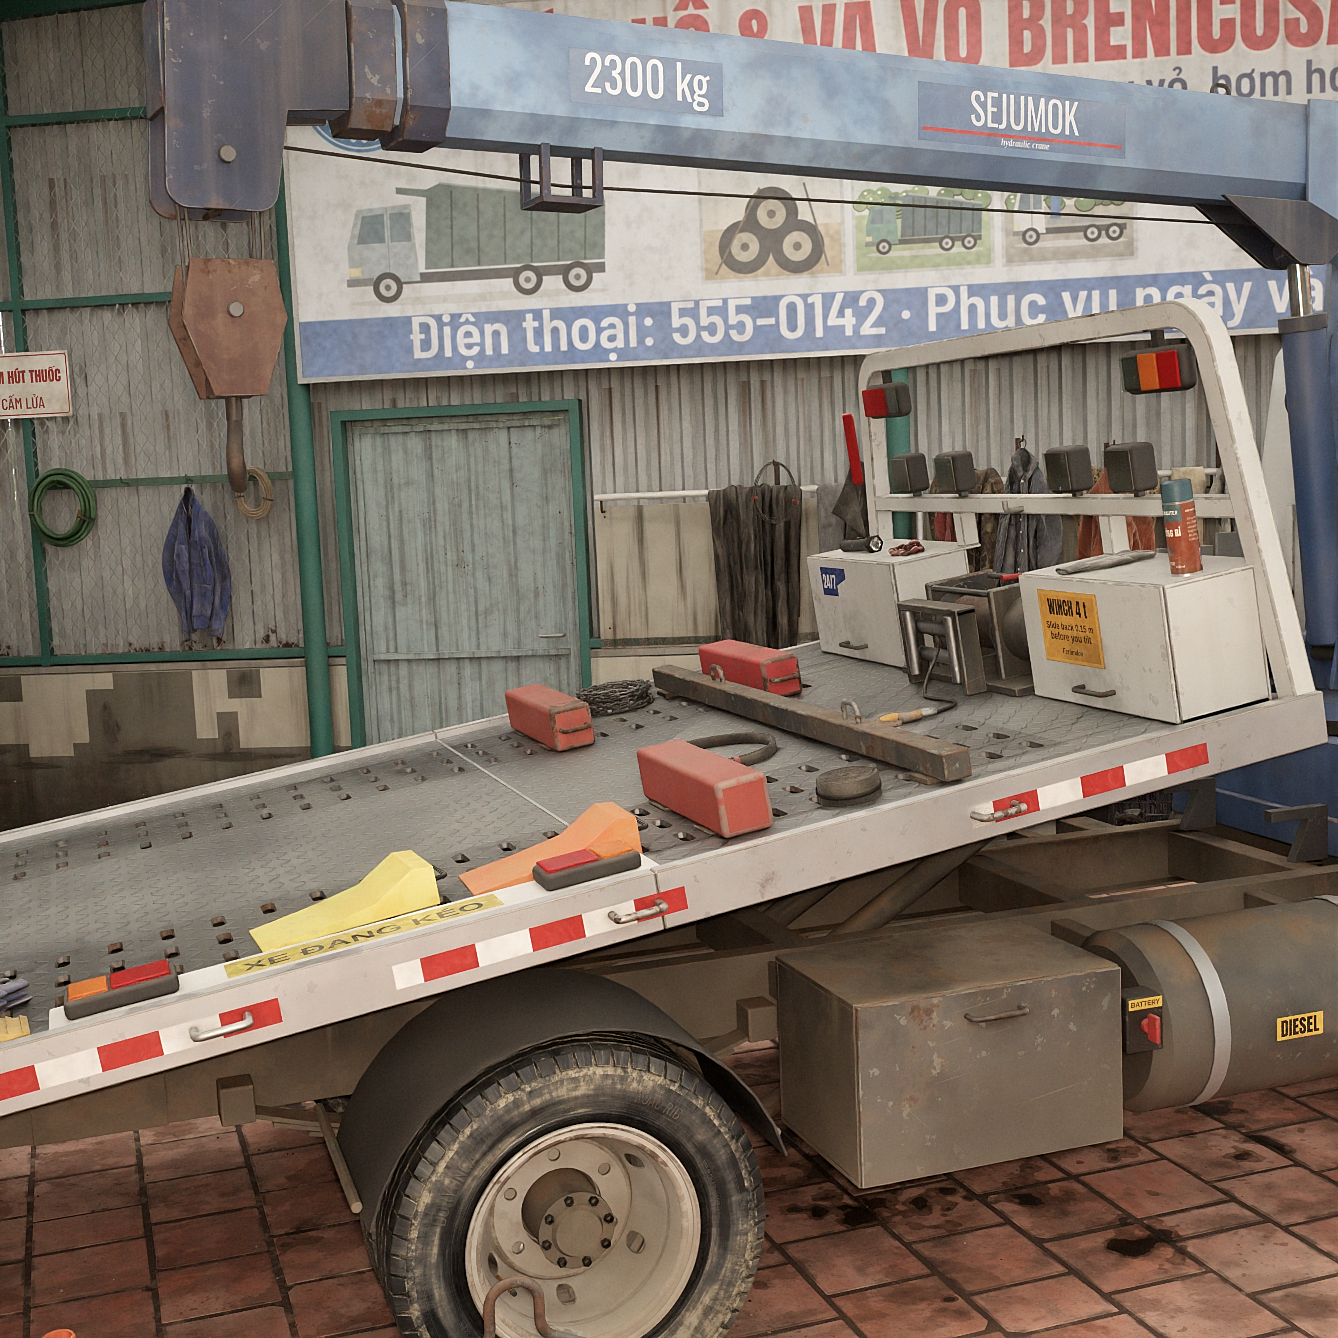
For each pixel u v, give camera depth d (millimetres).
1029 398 8053
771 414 8203
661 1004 3860
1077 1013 3510
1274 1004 3709
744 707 4446
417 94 3341
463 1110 3127
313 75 3268
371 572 8540
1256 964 3737
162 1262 4066
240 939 3274
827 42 7733
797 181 7819
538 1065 3165
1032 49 7630
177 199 3168
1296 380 4584
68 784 8743
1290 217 4459
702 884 3180
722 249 7894
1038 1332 3568
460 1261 3152
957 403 8095
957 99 3949
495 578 8468
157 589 8666
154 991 2938
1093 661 3852
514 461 8389
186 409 8450
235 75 3200
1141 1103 3728
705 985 3891
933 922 4121
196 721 8621
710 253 7903
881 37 7703
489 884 3314
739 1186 3309
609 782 4042
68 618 8721
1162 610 3573
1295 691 3601
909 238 7788
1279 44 7505
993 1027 3448
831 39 7729
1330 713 4731
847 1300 3736
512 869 3368
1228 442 3622
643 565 8260
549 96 3480
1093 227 7688
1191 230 7637
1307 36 7488
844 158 3847
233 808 4529
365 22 3295
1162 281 7677
